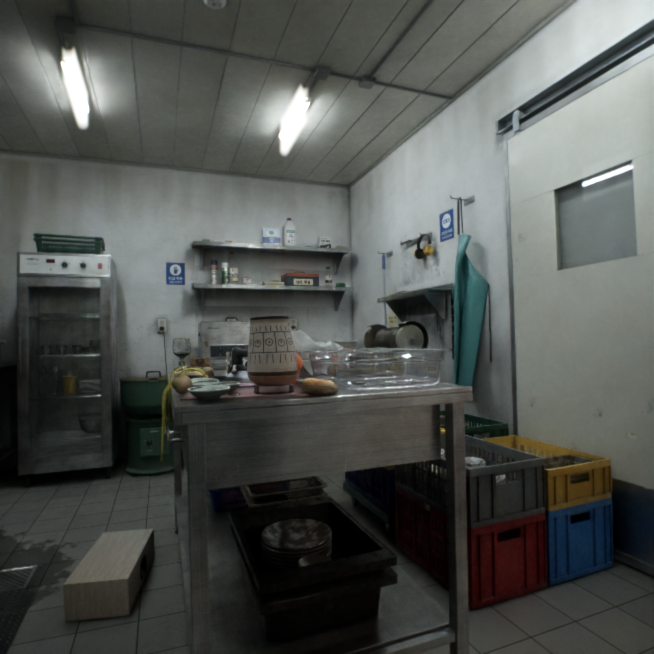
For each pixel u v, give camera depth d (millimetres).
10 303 3547
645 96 1738
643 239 1762
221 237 4167
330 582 1170
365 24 2246
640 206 1770
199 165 4008
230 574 1486
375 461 1146
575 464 1774
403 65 2597
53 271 3118
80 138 3402
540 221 2255
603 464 1817
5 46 2306
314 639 1146
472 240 2825
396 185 3727
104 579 1574
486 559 1602
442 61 2563
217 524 1908
